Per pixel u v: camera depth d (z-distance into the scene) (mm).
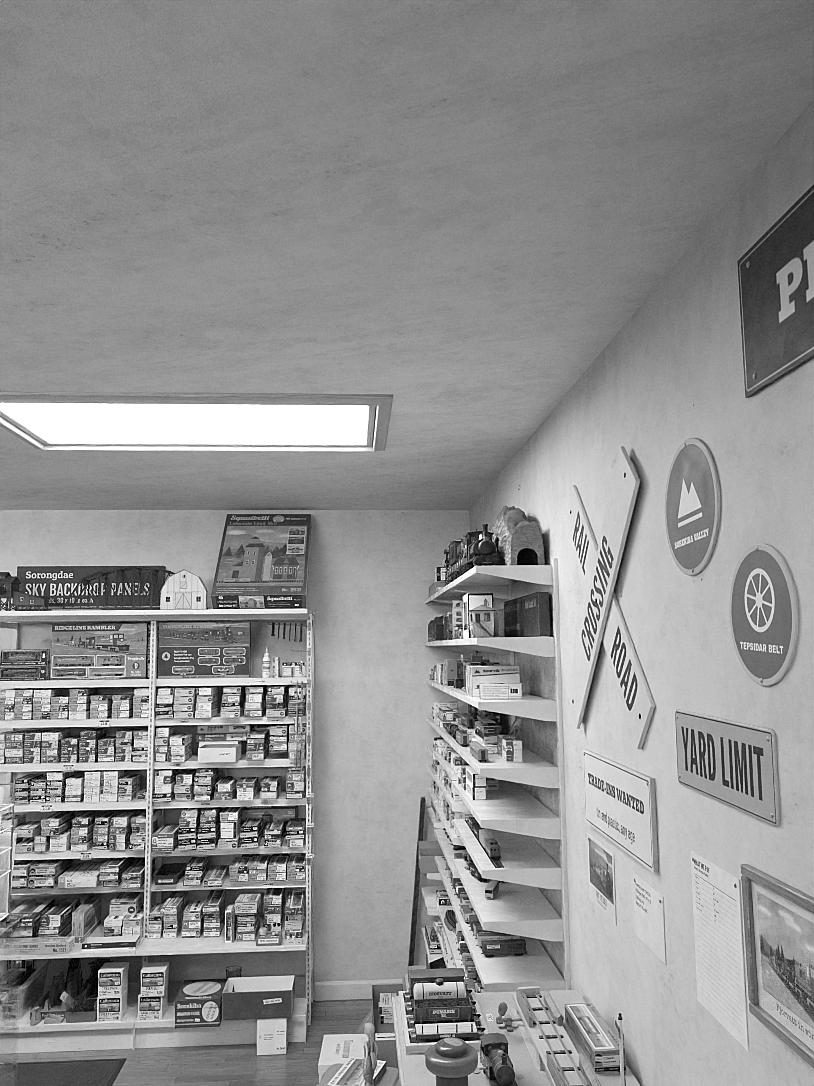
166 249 1690
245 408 2802
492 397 2719
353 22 1082
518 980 2676
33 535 4779
